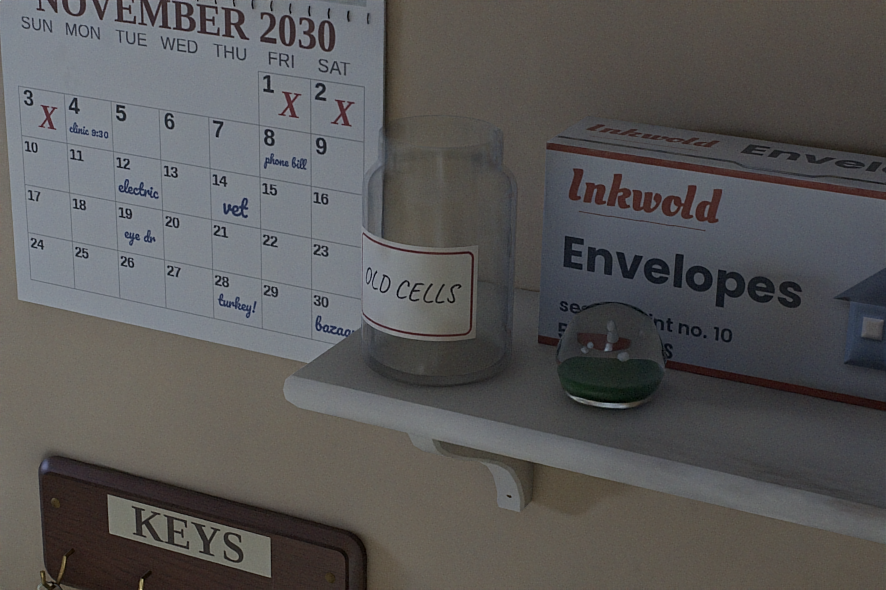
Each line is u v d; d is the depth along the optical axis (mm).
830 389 924
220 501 1217
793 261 909
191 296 1175
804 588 1050
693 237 929
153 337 1207
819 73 950
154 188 1161
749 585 1065
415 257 904
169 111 1137
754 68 965
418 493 1151
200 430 1214
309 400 939
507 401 917
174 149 1144
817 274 906
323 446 1172
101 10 1135
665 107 994
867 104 944
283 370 1167
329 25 1066
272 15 1081
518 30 1019
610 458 870
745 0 955
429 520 1153
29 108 1186
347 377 941
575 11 1000
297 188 1112
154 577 1254
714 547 1068
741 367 941
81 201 1191
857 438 886
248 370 1180
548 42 1013
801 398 929
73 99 1167
